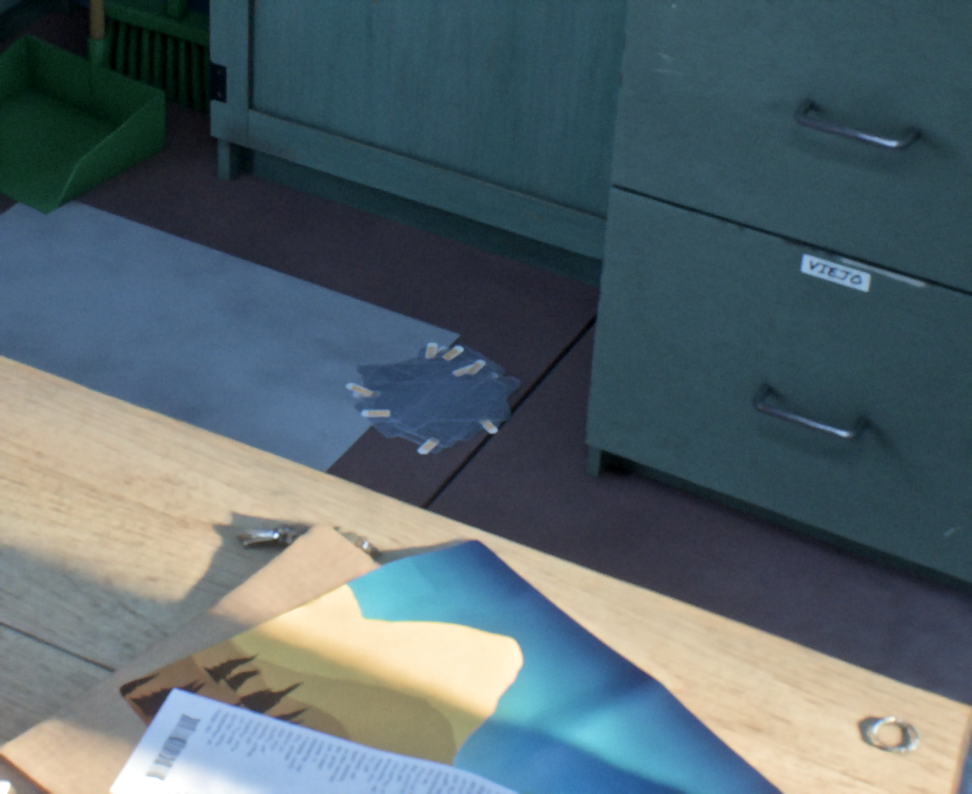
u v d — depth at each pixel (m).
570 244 2.647
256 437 2.461
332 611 1.134
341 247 2.790
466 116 2.659
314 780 1.037
